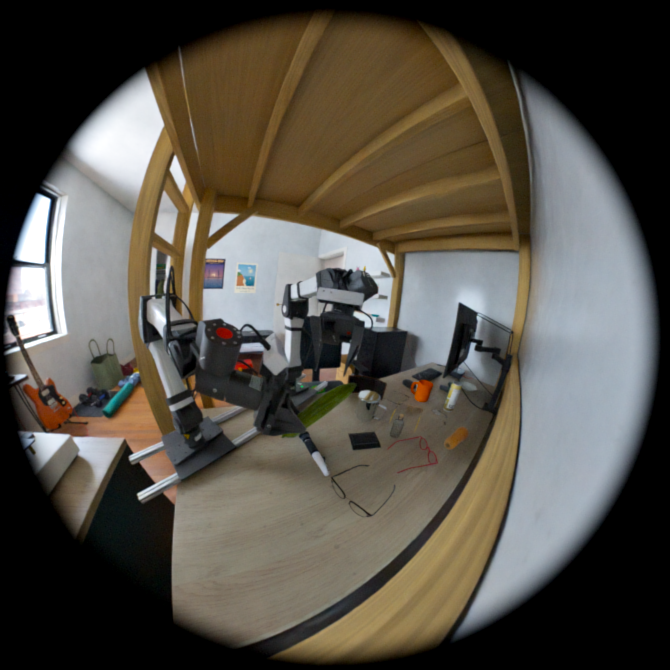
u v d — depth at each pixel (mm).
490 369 1028
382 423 629
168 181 341
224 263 2618
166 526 219
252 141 410
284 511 257
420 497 294
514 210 400
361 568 141
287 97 198
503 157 207
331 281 426
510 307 869
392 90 181
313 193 892
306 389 802
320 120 333
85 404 628
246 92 179
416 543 251
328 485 348
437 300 1467
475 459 534
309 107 273
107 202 722
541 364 182
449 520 97
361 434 547
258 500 270
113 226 990
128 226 1312
